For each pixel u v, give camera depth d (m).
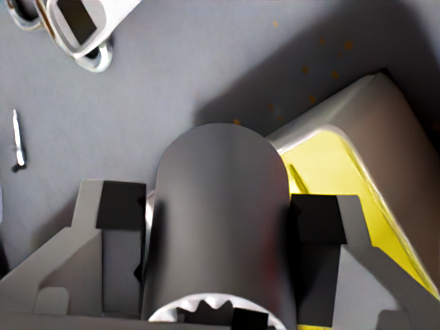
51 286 0.150
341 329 0.163
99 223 0.163
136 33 0.517
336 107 0.373
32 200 0.707
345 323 0.161
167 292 0.153
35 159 0.676
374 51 0.388
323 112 0.385
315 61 0.417
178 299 0.150
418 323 0.140
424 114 0.380
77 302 0.159
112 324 0.128
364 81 0.384
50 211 0.690
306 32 0.415
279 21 0.425
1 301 0.143
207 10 0.462
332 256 0.161
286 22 0.422
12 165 0.711
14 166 0.681
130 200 0.170
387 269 0.153
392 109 0.373
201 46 0.477
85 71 0.575
